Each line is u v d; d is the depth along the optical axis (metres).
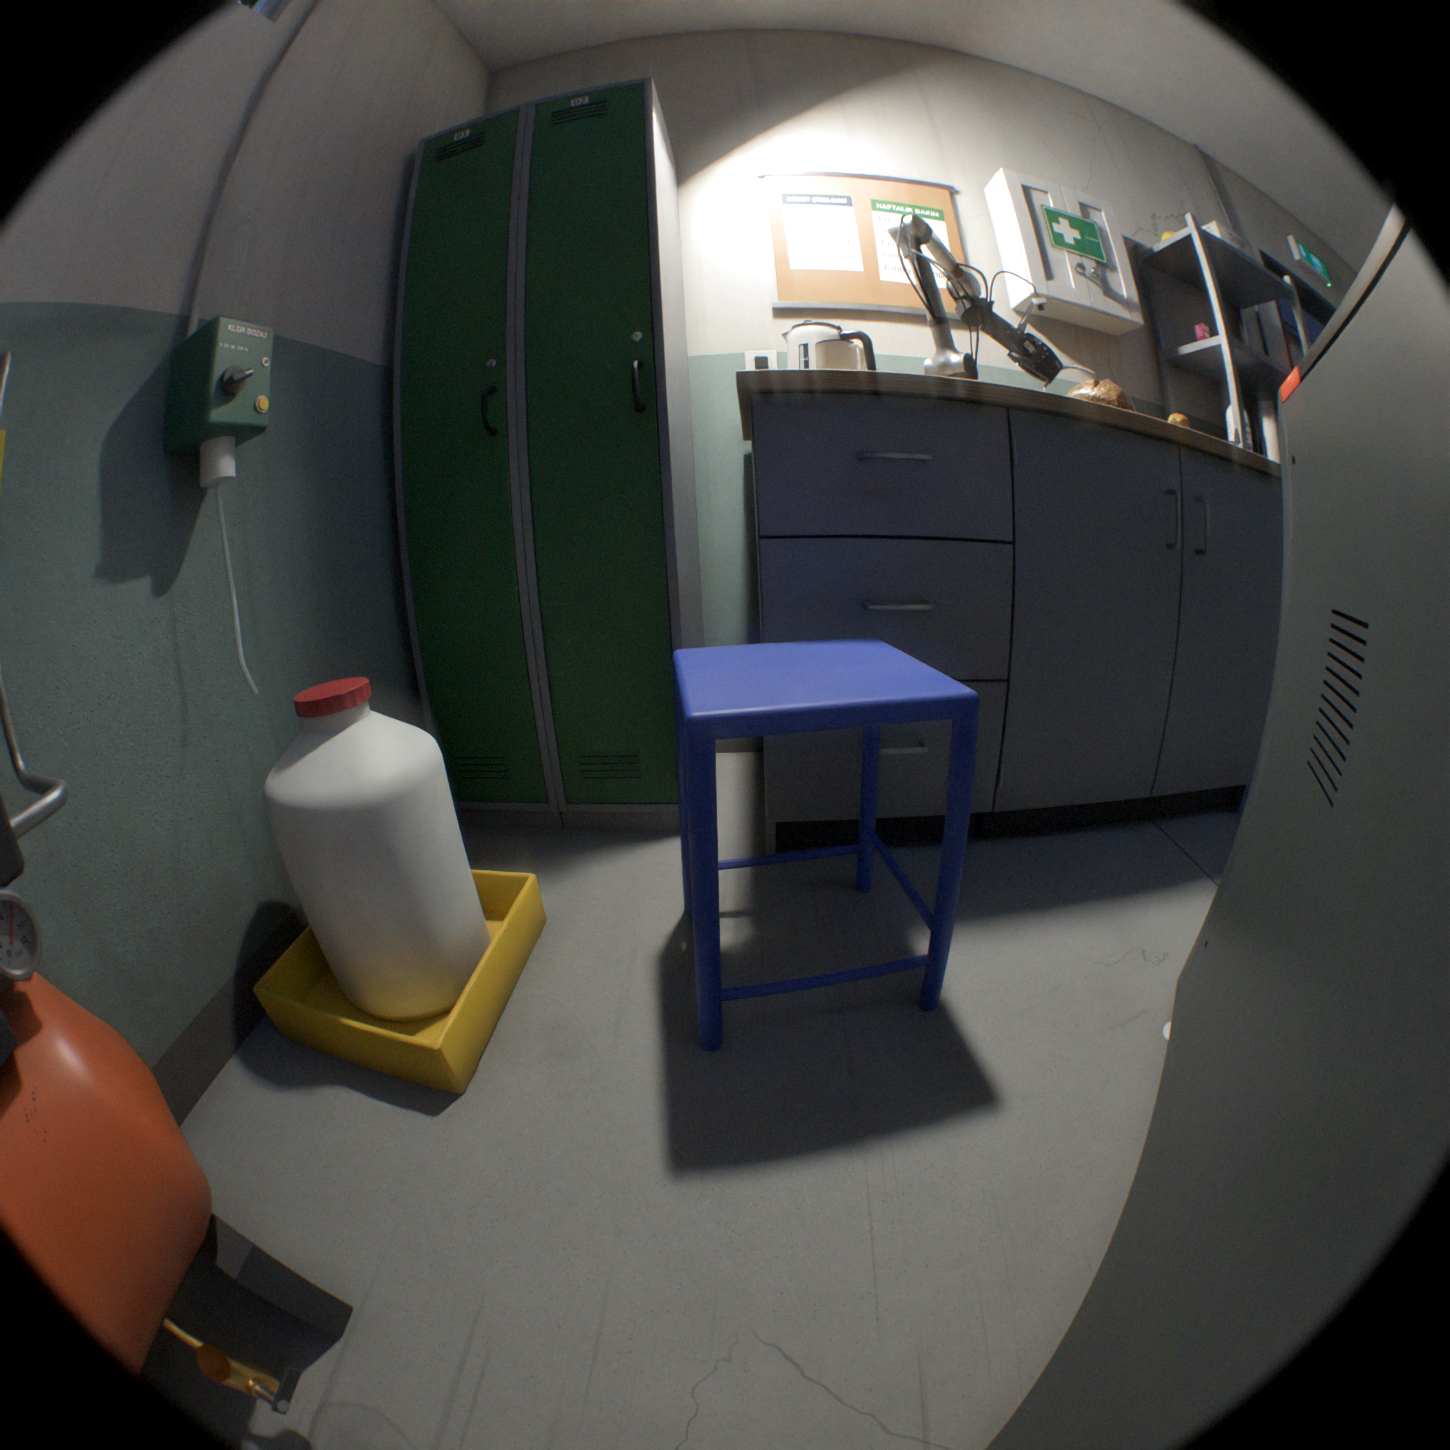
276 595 0.763
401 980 0.650
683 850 0.918
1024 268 0.984
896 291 1.166
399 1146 0.484
